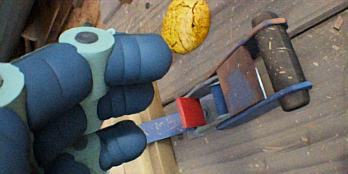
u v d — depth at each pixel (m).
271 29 0.177
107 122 0.384
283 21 0.178
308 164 0.222
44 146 0.053
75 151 0.070
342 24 0.201
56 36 2.656
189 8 0.303
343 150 0.199
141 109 0.074
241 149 0.275
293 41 0.236
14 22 2.243
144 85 0.072
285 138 0.240
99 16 2.152
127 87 0.070
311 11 0.222
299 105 0.166
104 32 0.057
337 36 0.205
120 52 0.055
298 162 0.229
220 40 0.297
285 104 0.170
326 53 0.213
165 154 0.333
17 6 2.101
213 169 0.300
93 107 0.066
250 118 0.237
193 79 0.324
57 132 0.056
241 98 0.209
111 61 0.054
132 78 0.058
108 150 0.074
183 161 0.333
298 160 0.230
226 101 0.231
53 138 0.055
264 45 0.180
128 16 0.424
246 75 0.199
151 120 0.339
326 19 0.219
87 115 0.066
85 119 0.064
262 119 0.259
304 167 0.225
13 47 2.637
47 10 3.254
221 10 0.296
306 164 0.224
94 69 0.052
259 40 0.183
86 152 0.070
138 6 0.406
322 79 0.216
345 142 0.199
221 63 0.232
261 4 0.260
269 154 0.252
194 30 0.302
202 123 0.278
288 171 0.236
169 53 0.061
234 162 0.280
